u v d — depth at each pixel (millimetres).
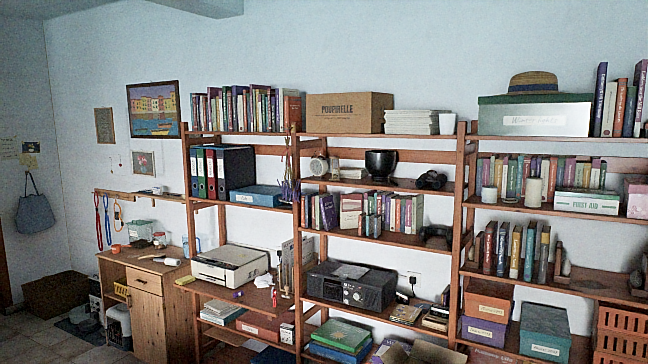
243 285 2566
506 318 1752
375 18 2175
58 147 4046
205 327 3116
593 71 1720
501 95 1748
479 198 1838
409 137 1832
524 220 1944
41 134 3921
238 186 2601
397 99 2179
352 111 1982
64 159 4021
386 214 2156
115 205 3685
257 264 2663
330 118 2053
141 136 3309
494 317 1776
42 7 3394
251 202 2405
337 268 2332
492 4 1878
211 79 2851
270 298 2378
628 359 1531
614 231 1765
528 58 1836
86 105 3687
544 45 1797
